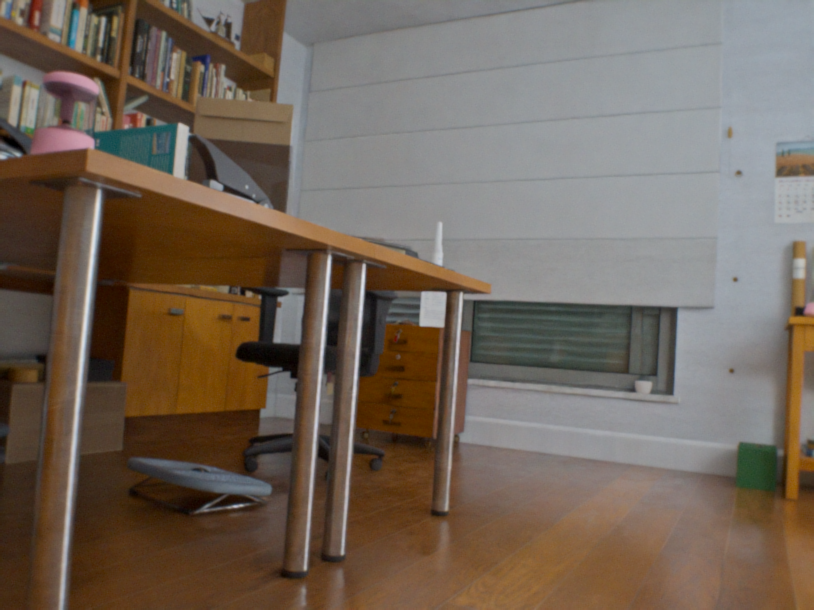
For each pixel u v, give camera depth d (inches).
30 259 86.89
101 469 96.51
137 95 130.29
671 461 137.83
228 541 67.32
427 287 86.01
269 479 99.48
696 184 140.08
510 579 62.06
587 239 149.29
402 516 83.24
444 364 86.21
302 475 58.53
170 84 133.35
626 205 146.15
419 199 168.77
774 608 57.91
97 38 118.11
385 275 75.59
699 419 136.74
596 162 149.90
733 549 77.23
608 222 147.56
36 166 37.09
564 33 155.85
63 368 37.72
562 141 153.80
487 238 159.81
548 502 97.46
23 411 96.68
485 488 104.78
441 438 85.43
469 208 162.55
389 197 172.65
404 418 145.56
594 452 144.89
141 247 66.12
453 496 97.20
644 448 140.42
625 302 144.43
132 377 119.70
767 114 136.02
